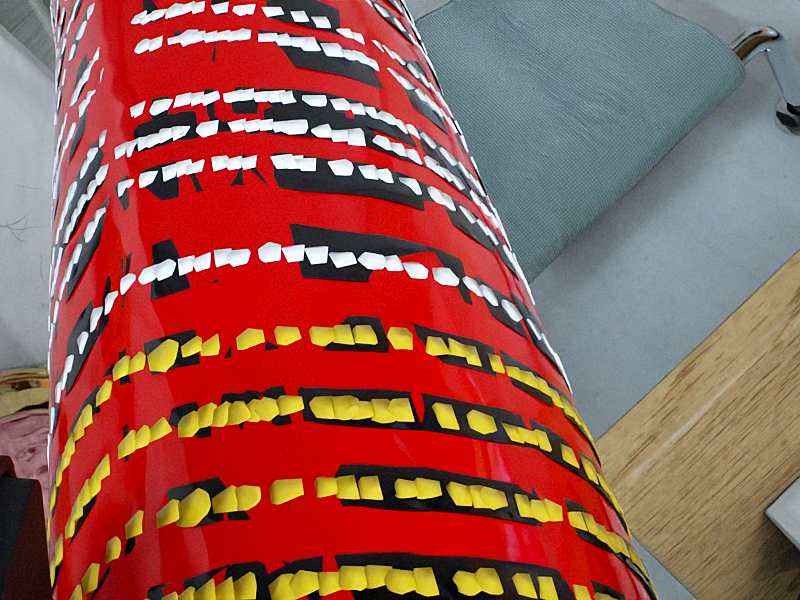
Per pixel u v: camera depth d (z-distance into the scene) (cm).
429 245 11.0
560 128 61.6
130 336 10.4
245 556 8.3
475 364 9.9
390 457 8.9
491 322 10.6
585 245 67.9
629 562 9.4
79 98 13.9
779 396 37.3
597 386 62.6
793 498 40.4
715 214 64.2
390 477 8.7
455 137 13.6
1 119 48.0
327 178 11.2
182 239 10.8
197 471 9.0
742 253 62.0
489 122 63.8
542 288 68.0
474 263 11.2
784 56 60.4
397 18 15.2
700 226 64.3
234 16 13.3
